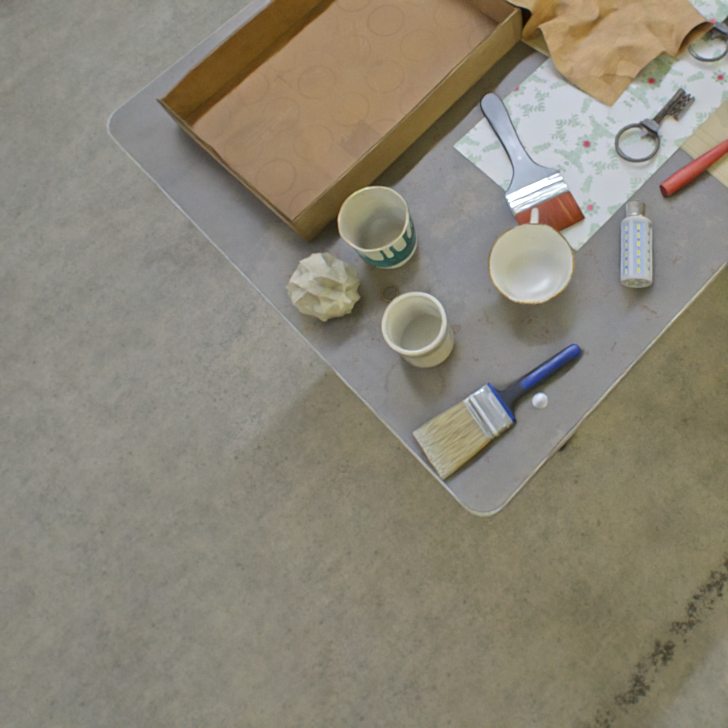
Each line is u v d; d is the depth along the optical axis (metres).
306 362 1.673
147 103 1.062
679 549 1.483
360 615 1.477
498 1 1.020
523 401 0.874
